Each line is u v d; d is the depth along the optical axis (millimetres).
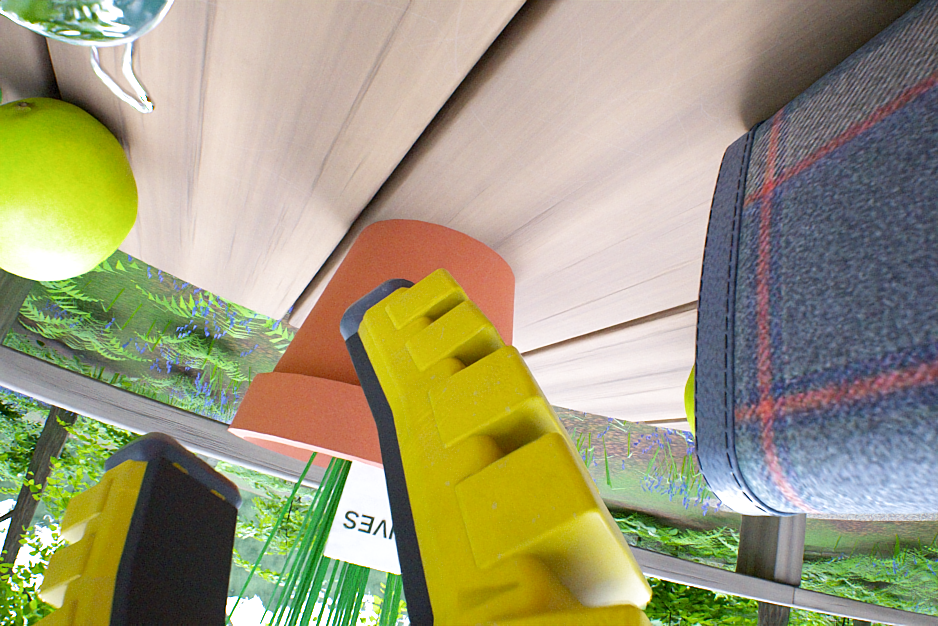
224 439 566
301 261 292
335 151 191
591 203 182
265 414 181
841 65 102
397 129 172
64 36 106
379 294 83
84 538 74
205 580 80
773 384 92
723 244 116
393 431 64
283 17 139
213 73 166
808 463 83
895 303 73
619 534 54
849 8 99
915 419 67
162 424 540
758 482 94
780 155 109
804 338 88
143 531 74
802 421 85
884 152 81
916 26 83
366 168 196
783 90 122
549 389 398
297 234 262
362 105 165
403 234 218
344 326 83
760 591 897
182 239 305
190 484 87
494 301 220
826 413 81
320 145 190
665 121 141
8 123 168
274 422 177
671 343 270
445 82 148
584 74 134
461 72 145
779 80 120
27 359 492
